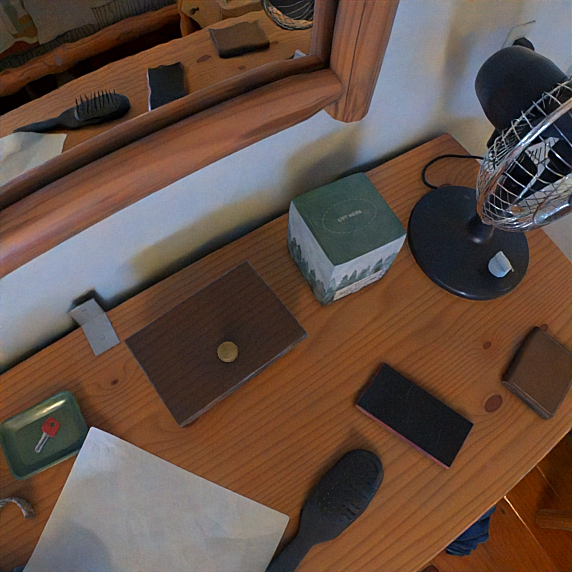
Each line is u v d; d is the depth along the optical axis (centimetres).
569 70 92.2
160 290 63.0
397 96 62.7
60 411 54.5
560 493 133.2
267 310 54.2
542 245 69.8
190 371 50.6
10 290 47.4
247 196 62.6
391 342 61.5
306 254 58.4
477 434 56.7
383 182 72.9
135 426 55.0
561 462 137.6
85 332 59.6
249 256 65.9
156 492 51.8
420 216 68.3
